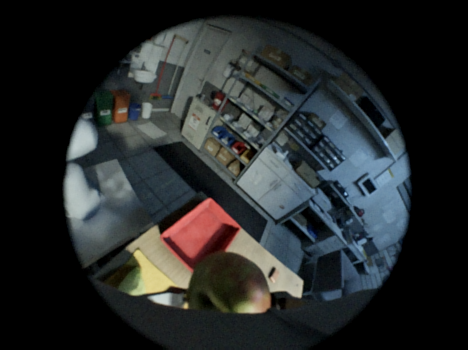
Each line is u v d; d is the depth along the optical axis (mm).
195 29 1422
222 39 1524
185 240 426
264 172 1863
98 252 324
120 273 255
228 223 555
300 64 1304
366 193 1570
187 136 2221
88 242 316
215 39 1557
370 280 1604
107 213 421
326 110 1455
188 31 1384
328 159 1602
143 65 1334
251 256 533
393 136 994
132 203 515
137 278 246
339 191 1691
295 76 1192
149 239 362
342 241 1682
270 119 1865
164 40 1214
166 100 2363
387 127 1114
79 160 951
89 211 351
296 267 1819
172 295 74
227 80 1831
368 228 1811
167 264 348
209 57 1772
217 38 1537
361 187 1580
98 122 1279
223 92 1961
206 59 1810
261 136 2013
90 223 355
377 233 1745
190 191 1658
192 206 531
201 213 531
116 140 1413
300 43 1142
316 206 1771
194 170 1932
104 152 1214
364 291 51
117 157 1299
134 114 1760
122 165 1289
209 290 73
